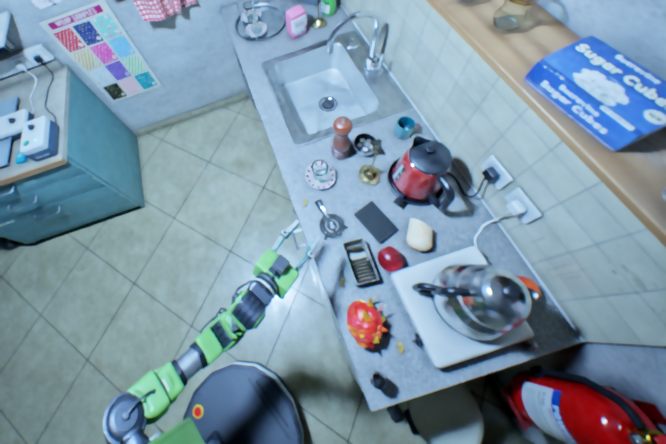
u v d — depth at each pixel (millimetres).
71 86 1912
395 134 1287
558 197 802
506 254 1016
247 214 2158
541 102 583
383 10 1322
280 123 1431
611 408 732
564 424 807
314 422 1560
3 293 2217
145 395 809
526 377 1005
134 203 2203
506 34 671
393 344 959
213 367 1758
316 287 1856
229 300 1913
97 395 1798
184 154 2499
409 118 1246
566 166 751
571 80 538
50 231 2205
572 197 763
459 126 1094
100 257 2210
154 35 1955
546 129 770
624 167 503
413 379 910
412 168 1021
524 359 884
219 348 948
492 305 712
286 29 1721
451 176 1170
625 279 703
